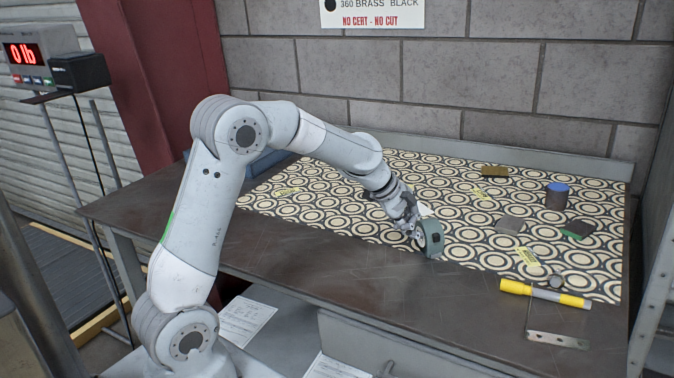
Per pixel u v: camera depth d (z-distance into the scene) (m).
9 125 2.727
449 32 1.268
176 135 1.736
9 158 2.925
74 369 0.687
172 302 0.593
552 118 1.230
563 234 0.986
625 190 1.146
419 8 1.278
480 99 1.306
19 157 2.854
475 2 1.199
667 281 0.804
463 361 0.788
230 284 2.178
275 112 0.621
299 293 0.951
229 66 1.752
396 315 0.796
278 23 1.548
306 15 1.479
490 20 1.199
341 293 0.860
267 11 1.550
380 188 0.814
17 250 0.586
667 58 1.039
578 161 1.219
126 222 1.173
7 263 0.579
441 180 1.268
